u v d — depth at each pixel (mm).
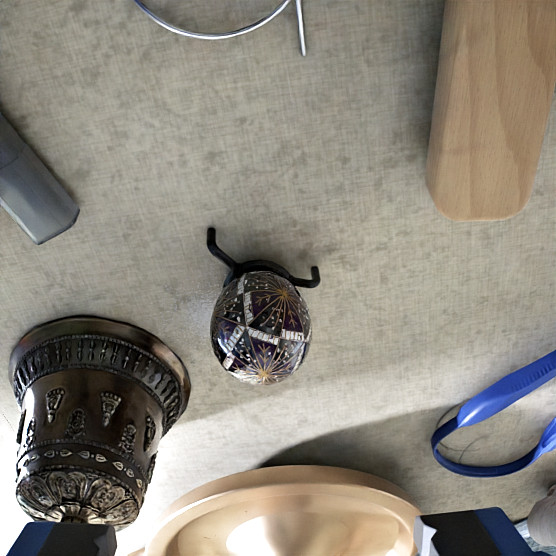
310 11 230
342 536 413
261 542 399
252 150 264
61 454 270
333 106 254
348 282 310
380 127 261
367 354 341
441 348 342
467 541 94
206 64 240
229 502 361
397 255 302
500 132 225
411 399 366
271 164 269
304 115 256
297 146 264
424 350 342
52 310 310
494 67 210
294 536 396
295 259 300
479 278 314
